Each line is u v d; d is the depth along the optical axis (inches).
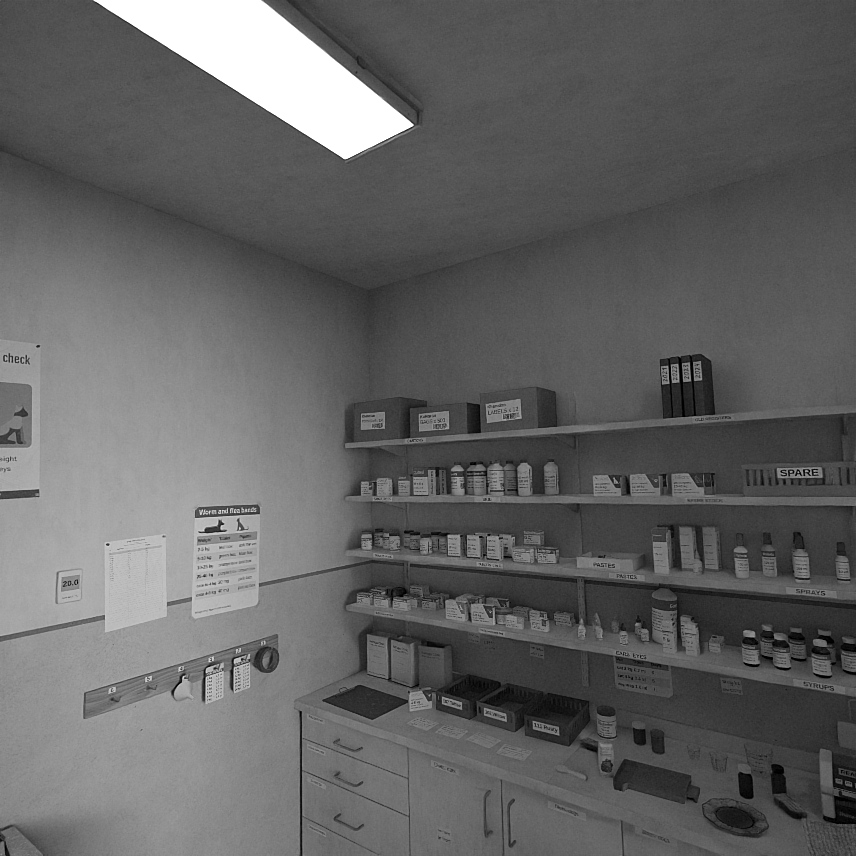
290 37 47.41
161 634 77.85
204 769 81.51
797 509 71.61
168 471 80.44
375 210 83.88
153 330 80.17
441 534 98.36
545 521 92.06
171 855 76.72
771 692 72.09
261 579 91.99
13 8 46.84
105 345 74.63
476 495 93.73
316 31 47.95
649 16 49.33
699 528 78.28
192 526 82.81
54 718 66.68
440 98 59.36
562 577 89.76
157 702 76.71
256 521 91.98
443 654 96.25
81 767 68.62
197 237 87.04
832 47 53.53
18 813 63.15
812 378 71.49
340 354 111.04
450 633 101.75
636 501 73.93
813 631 69.85
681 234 82.02
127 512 75.35
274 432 96.37
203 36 47.07
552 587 90.64
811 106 62.23
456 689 98.31
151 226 81.08
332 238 93.28
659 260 83.67
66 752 67.43
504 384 98.16
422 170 73.24
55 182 71.12
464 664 99.61
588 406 88.86
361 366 115.84
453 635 101.34
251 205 81.40
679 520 79.88
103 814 70.22
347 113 57.47
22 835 60.28
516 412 86.77
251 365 93.51
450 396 104.88
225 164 70.70
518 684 93.18
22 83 55.59
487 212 85.43
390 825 82.91
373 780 85.34
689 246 81.26
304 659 98.00
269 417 95.74
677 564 79.70
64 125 62.24
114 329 75.74
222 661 84.48
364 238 93.59
